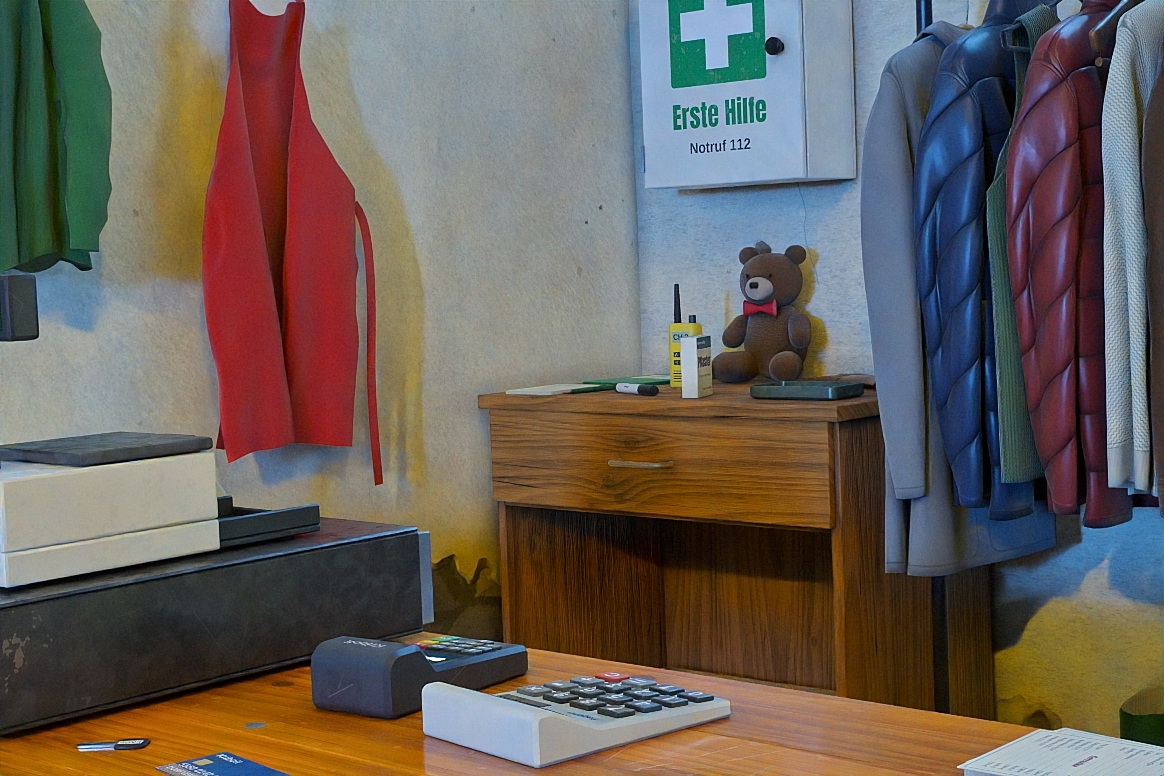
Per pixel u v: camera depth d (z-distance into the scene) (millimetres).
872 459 2856
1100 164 2440
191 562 1456
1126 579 2993
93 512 1398
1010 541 2774
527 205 3389
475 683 1401
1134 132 2316
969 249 2476
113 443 1457
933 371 2549
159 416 2797
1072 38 2415
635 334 3629
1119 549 2998
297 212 2903
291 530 1549
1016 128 2418
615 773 1170
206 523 1477
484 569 3324
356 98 3074
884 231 2560
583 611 3439
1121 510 2488
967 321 2486
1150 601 2968
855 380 3068
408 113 3163
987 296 2510
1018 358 2471
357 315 3092
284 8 2958
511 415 3220
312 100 3004
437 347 3230
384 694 1322
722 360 3280
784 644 3430
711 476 2932
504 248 3347
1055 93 2390
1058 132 2387
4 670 1305
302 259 2915
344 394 2967
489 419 3328
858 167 3273
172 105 2801
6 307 1343
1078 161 2385
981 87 2500
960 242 2481
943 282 2515
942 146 2501
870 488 2854
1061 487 2432
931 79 2616
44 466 1417
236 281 2809
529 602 3328
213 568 1441
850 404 2783
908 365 2553
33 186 2507
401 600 1590
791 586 3408
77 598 1348
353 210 2988
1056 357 2402
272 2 2939
